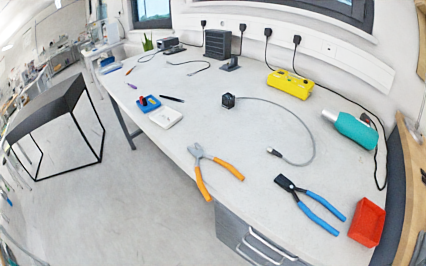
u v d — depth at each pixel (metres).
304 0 0.581
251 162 0.390
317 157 0.395
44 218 0.743
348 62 0.539
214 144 0.433
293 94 0.616
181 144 0.432
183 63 0.879
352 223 0.241
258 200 0.318
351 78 0.609
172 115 0.519
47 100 0.802
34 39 2.376
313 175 0.355
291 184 0.332
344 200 0.295
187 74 0.754
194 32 1.168
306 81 0.613
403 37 0.245
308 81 0.627
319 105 0.582
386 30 0.319
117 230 0.899
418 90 0.291
